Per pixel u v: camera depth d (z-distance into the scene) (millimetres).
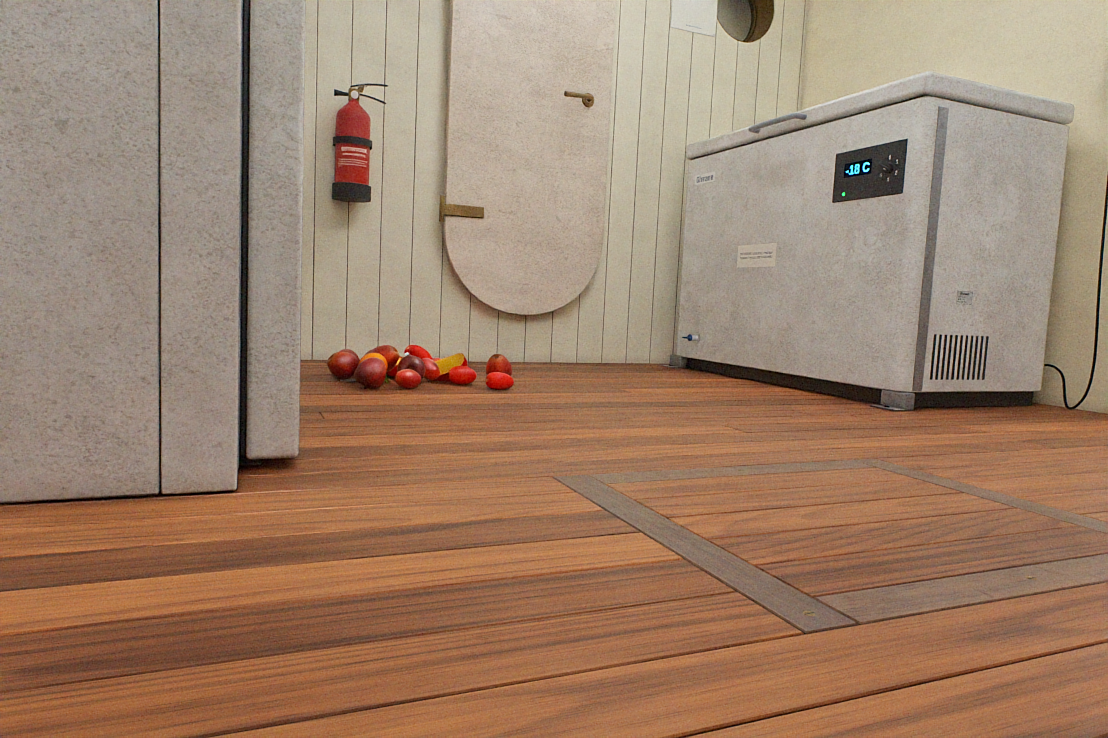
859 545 785
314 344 2511
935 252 1916
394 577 635
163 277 815
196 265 827
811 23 3146
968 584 684
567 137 2748
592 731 422
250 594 586
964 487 1077
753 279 2472
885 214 1969
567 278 2808
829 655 530
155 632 516
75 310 786
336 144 2392
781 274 2344
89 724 406
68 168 770
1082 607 642
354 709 434
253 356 957
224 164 827
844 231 2102
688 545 757
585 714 439
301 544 706
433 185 2613
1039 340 2112
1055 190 2073
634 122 2895
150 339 816
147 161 798
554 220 2762
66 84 762
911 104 1895
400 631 536
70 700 428
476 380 2134
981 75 2423
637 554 723
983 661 532
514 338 2792
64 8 755
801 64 3178
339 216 2499
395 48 2514
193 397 839
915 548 784
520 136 2677
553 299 2794
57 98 760
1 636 500
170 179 808
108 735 397
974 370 2018
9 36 740
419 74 2554
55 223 771
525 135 2684
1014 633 582
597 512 860
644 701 457
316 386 1839
